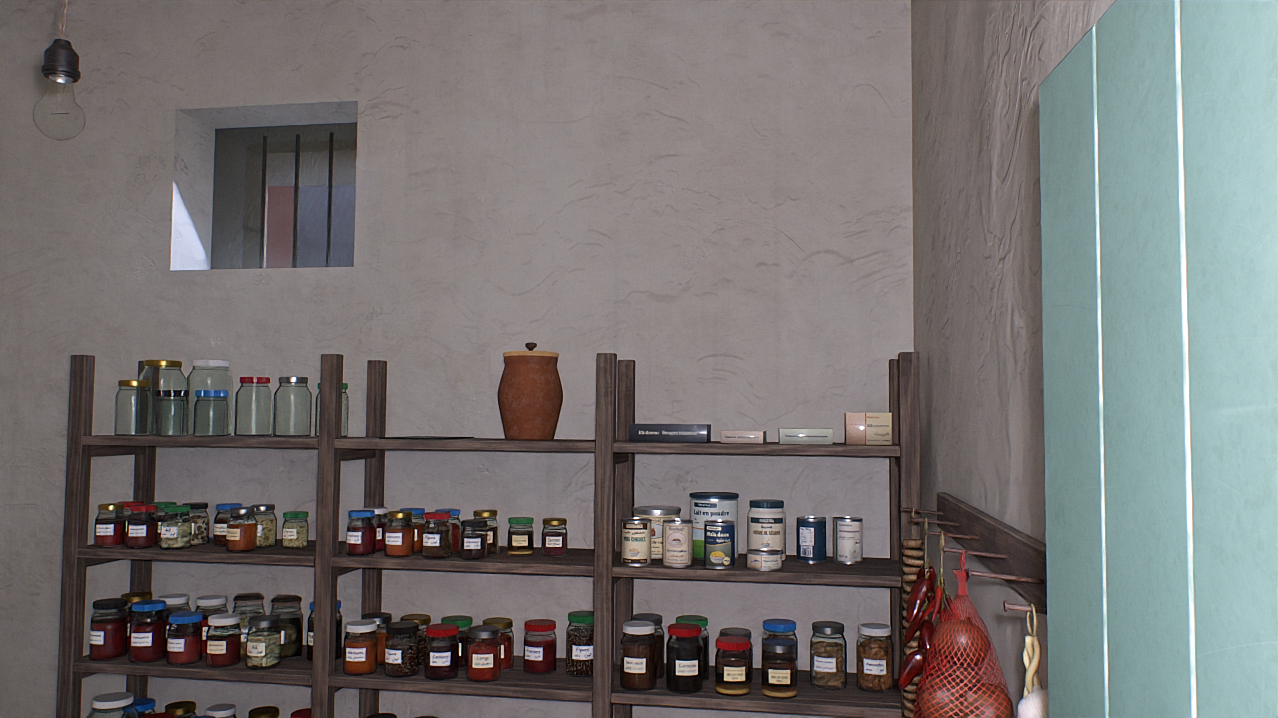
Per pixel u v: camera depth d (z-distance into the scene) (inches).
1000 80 56.17
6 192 120.85
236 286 114.81
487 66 111.11
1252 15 13.62
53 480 117.39
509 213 109.64
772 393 103.51
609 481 92.74
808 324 103.30
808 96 104.72
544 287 108.44
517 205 109.53
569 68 109.44
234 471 113.46
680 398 105.14
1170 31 16.20
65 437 117.46
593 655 92.07
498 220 109.81
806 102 104.71
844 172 103.59
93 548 101.79
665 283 106.16
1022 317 50.57
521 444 94.33
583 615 97.77
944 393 78.96
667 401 105.36
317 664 96.62
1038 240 47.08
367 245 112.31
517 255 109.19
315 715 96.35
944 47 78.67
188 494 114.28
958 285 71.67
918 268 96.94
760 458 103.33
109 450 107.18
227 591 112.73
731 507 97.52
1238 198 13.99
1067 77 21.25
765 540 96.38
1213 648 14.68
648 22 108.20
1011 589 53.37
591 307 107.40
